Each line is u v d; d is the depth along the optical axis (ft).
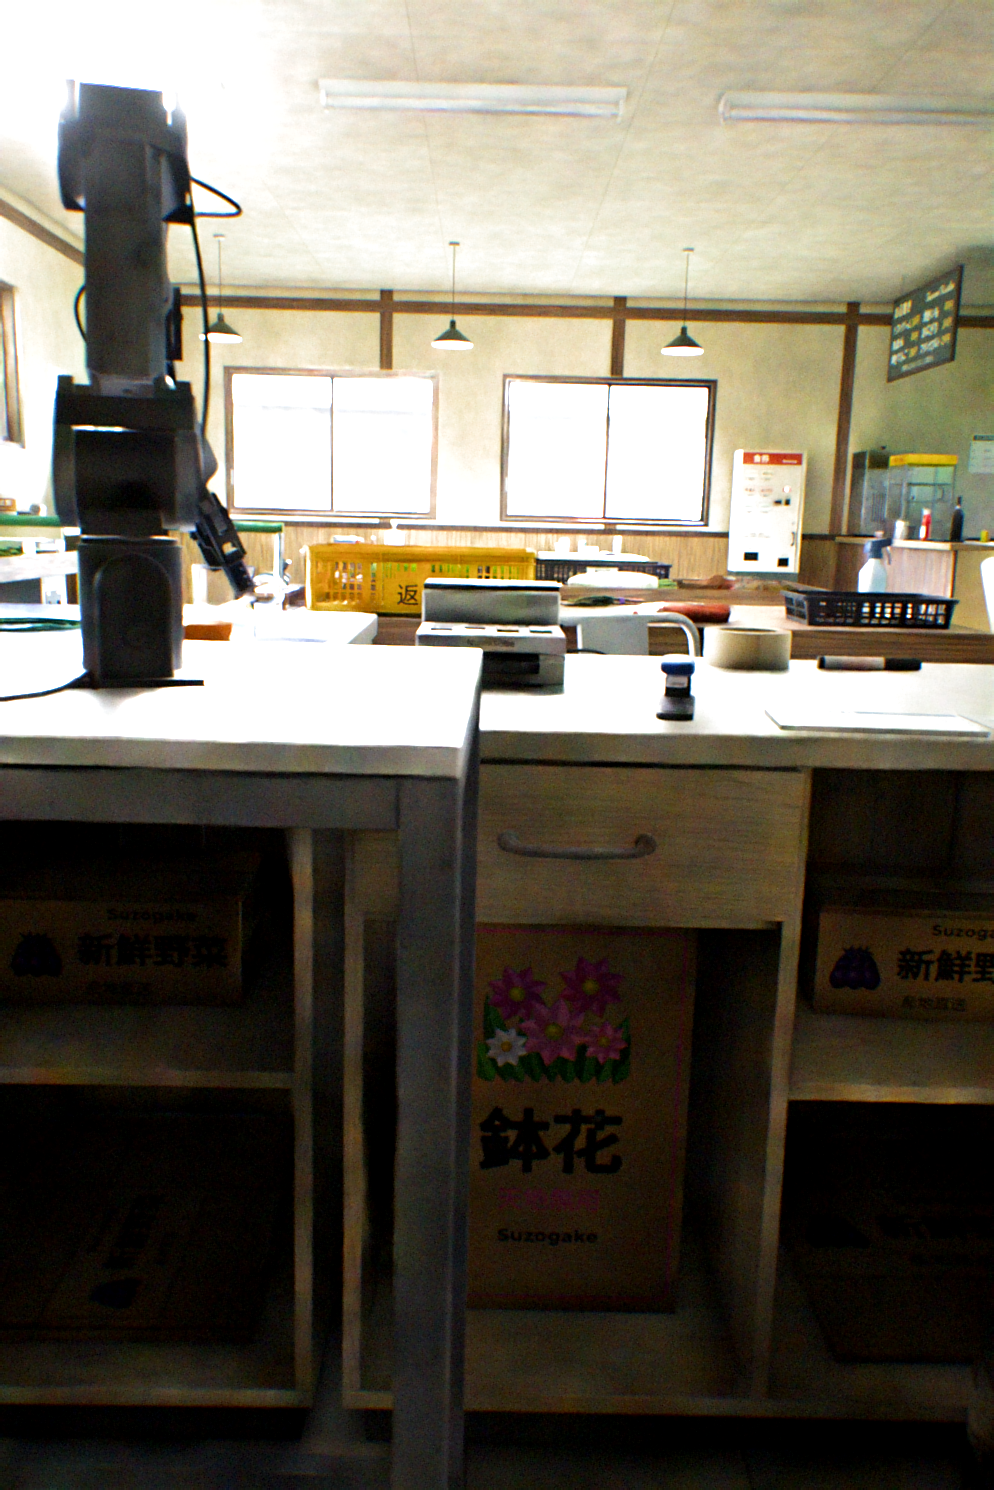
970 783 5.848
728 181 20.974
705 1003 5.197
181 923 4.537
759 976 4.223
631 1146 4.554
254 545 33.032
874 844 5.902
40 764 1.942
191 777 1.946
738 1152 4.492
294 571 33.167
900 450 31.216
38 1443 4.412
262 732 1.995
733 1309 4.520
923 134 18.265
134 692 2.390
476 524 32.955
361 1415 4.581
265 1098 6.132
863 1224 5.207
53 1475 3.737
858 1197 5.414
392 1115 5.582
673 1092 4.515
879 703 4.468
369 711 2.236
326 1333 4.608
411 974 1.997
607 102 16.771
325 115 18.064
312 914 3.913
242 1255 4.826
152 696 2.345
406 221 24.399
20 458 23.657
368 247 26.867
